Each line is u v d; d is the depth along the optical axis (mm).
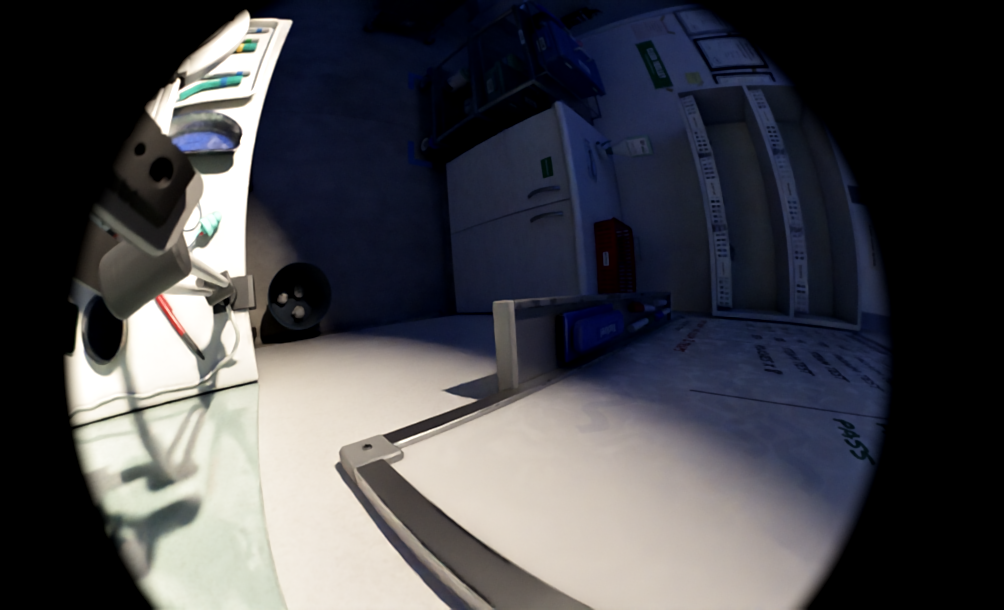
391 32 1022
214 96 180
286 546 86
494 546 84
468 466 137
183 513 77
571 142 836
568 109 823
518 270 1154
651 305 485
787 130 413
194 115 167
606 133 1068
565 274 996
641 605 50
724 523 67
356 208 1206
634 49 744
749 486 79
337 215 1150
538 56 717
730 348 311
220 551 65
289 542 88
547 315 270
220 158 244
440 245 1554
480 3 1208
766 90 314
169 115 54
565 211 933
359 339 803
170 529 63
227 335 308
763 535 53
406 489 113
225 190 266
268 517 101
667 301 571
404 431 170
